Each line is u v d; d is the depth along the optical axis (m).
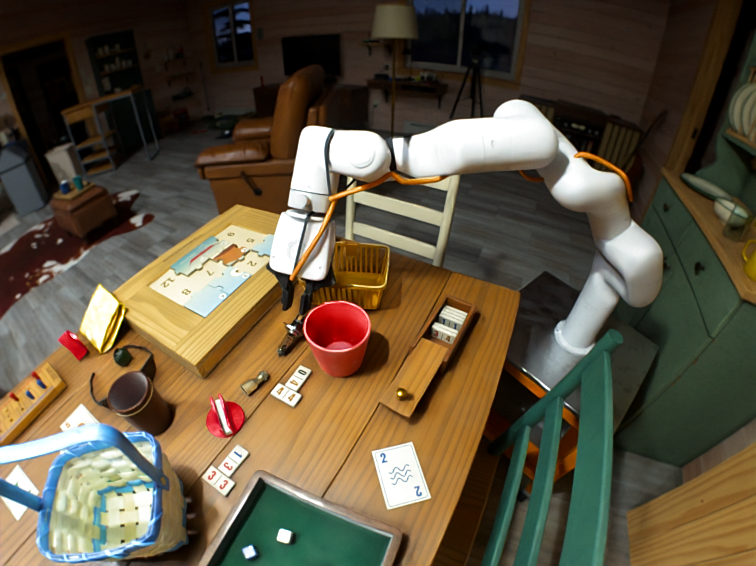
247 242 0.795
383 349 0.600
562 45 2.662
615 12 2.188
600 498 0.267
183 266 0.710
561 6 2.416
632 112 2.687
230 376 0.548
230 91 5.005
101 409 0.471
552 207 2.646
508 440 0.648
